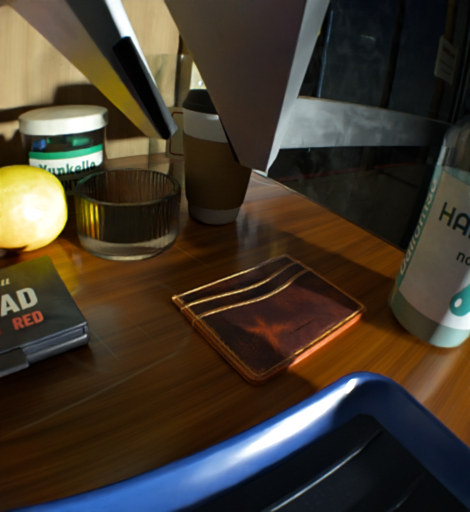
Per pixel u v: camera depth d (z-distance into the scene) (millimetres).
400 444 120
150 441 121
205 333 174
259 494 101
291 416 123
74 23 57
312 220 320
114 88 77
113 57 67
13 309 149
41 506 76
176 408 137
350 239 295
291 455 117
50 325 145
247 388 151
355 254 272
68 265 216
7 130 318
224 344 168
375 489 102
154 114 83
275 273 227
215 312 187
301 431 124
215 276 226
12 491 88
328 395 133
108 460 110
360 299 219
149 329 177
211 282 212
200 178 261
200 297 199
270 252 260
